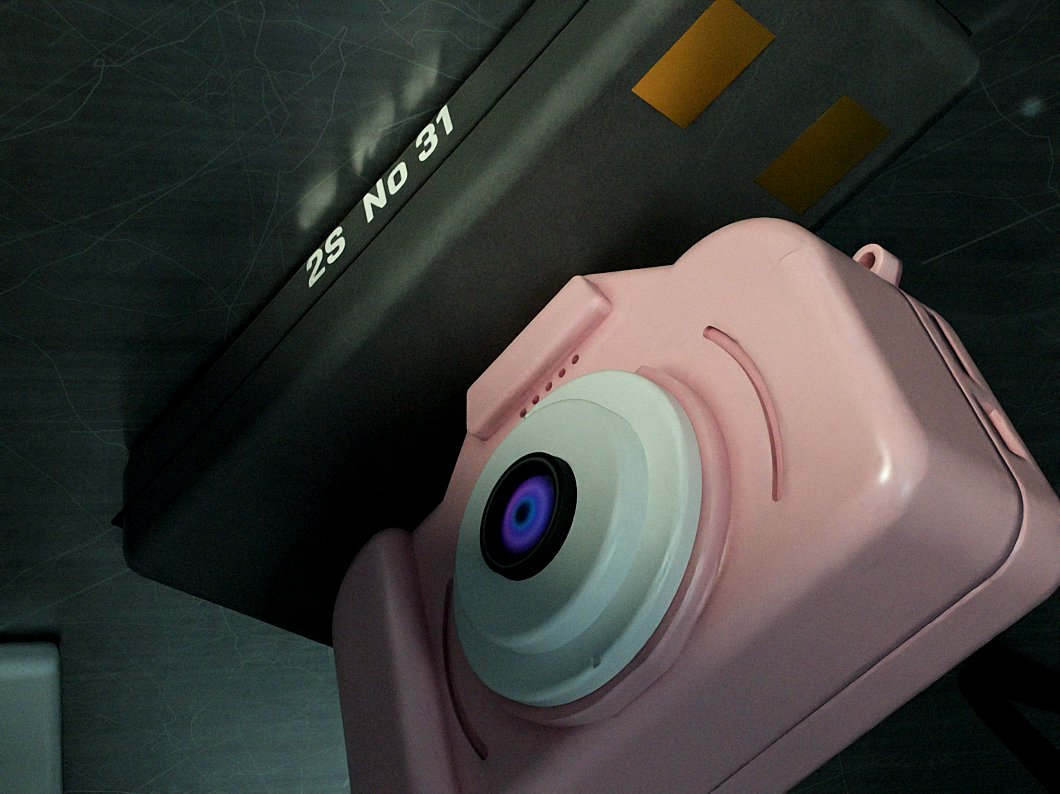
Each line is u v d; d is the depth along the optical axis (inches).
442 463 9.12
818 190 8.23
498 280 8.24
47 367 9.33
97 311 9.11
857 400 6.29
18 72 7.99
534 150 7.73
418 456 9.04
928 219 9.84
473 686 7.62
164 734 12.01
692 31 7.41
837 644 6.58
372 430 8.83
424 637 8.04
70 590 10.70
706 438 6.75
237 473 8.87
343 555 9.51
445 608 8.09
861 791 14.60
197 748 12.22
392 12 8.14
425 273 8.12
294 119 8.47
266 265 9.11
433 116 8.62
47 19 7.83
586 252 8.22
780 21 7.47
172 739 12.08
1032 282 10.40
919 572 6.33
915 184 9.62
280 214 8.88
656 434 6.84
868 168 8.19
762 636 6.44
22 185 8.45
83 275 8.92
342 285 8.52
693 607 6.51
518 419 8.18
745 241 7.23
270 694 11.92
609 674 6.63
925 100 7.96
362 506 9.24
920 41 7.72
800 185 8.18
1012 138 9.52
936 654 6.77
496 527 7.23
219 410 9.07
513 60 8.05
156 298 9.12
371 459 8.99
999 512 6.33
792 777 7.25
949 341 7.38
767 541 6.39
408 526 9.44
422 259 8.08
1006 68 9.15
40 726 11.16
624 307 7.80
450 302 8.28
